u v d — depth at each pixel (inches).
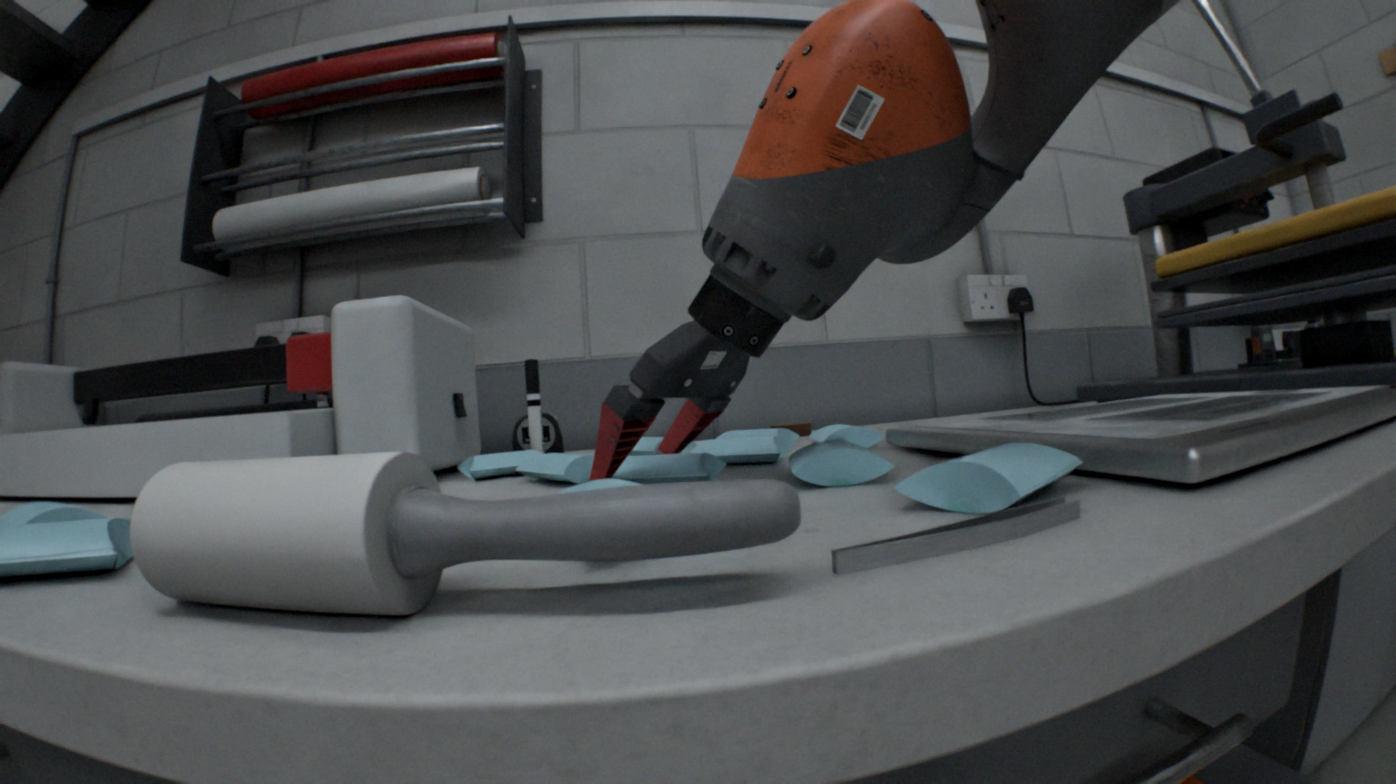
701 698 3.86
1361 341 14.33
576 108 33.60
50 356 27.83
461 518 5.40
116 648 3.64
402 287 31.90
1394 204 9.82
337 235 29.88
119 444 13.72
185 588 4.78
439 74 29.65
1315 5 30.87
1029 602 4.49
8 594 4.23
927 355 35.42
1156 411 12.71
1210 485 7.13
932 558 6.30
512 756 3.68
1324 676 20.86
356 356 17.19
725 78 34.81
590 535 5.25
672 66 34.45
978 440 13.30
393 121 32.20
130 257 29.37
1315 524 4.81
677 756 3.82
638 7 33.68
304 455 15.31
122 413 28.89
